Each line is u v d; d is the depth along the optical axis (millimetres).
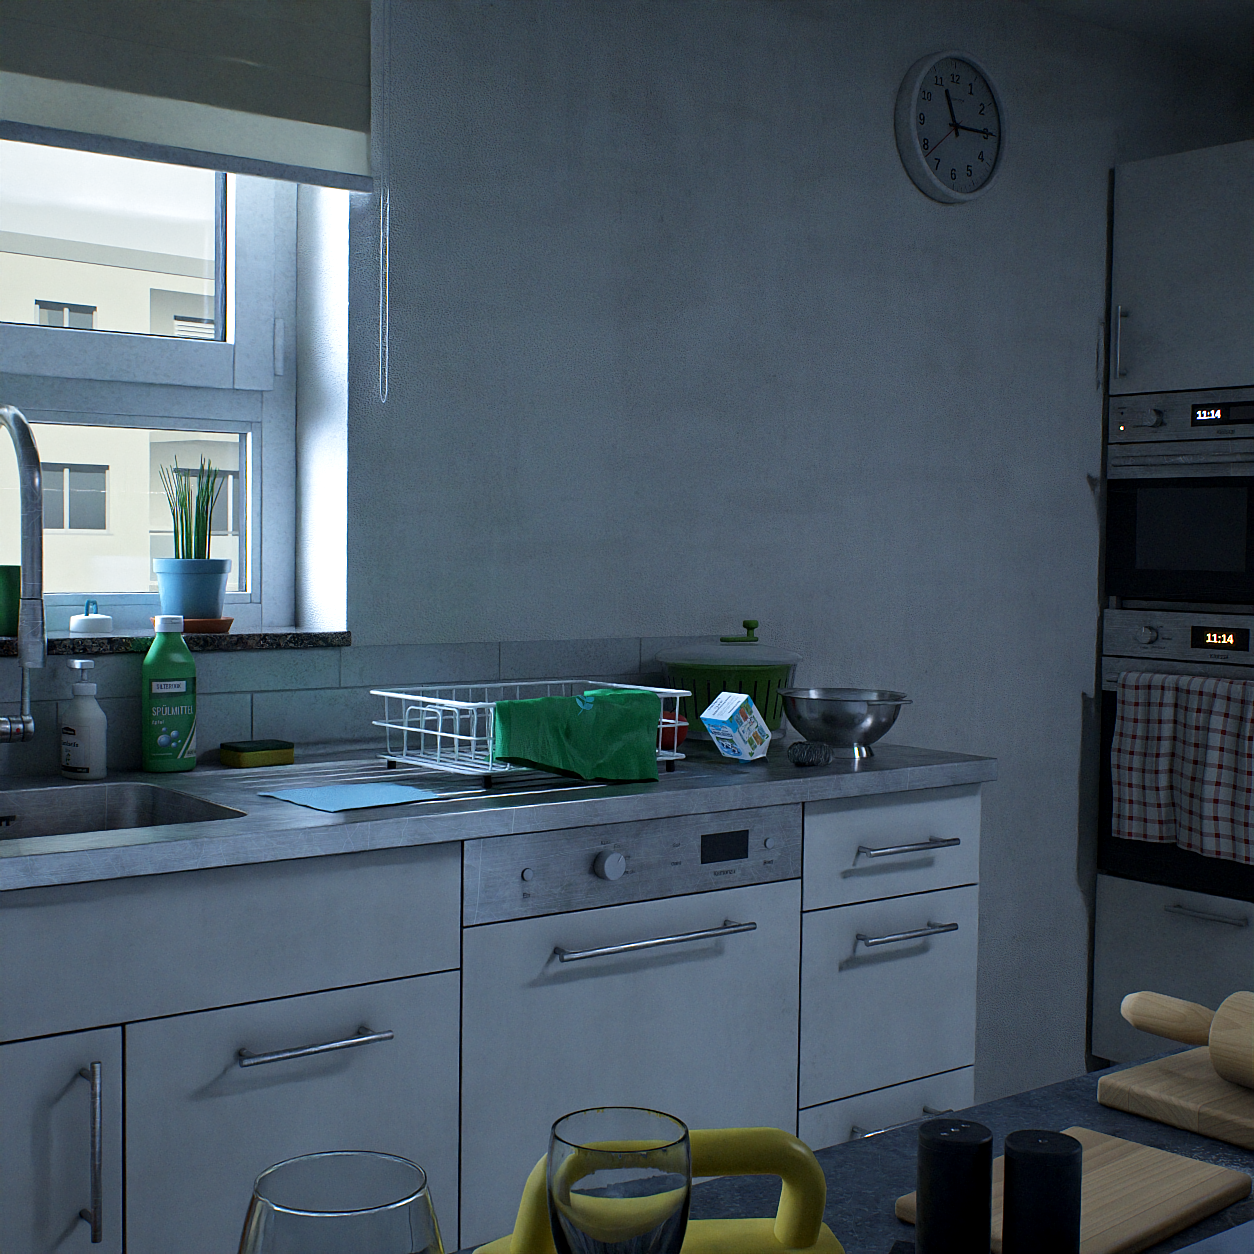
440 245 2858
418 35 2815
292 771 2607
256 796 2312
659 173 3129
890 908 2740
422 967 2217
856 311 3446
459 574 2909
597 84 3036
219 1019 2049
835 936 2668
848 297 3431
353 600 2789
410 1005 2209
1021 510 3778
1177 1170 934
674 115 3144
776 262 3310
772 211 3298
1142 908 3866
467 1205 2276
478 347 2912
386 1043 2190
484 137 2900
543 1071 2341
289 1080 2109
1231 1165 977
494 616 2956
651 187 3119
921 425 3574
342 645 2757
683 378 3184
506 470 2957
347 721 2784
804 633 3399
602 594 3093
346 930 2148
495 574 2953
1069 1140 741
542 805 2281
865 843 2699
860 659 3497
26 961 1906
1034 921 3869
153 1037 2000
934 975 2810
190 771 2547
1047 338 3805
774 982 2594
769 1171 761
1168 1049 3819
